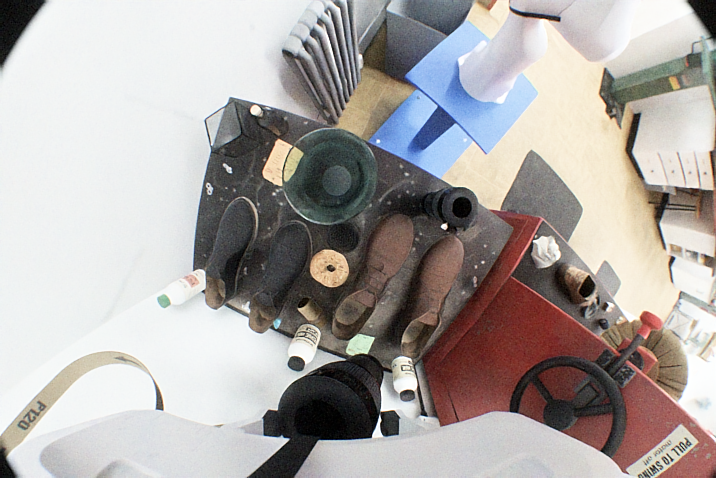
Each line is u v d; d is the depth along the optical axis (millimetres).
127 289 274
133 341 242
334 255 387
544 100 848
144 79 140
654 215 1000
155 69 145
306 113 756
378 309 454
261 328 403
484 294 491
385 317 462
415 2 485
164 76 169
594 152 920
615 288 1352
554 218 1144
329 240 386
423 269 387
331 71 505
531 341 295
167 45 133
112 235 210
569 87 766
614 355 133
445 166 1073
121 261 245
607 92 674
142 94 153
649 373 112
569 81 746
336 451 54
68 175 96
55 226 94
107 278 216
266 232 396
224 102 338
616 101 674
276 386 364
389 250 358
